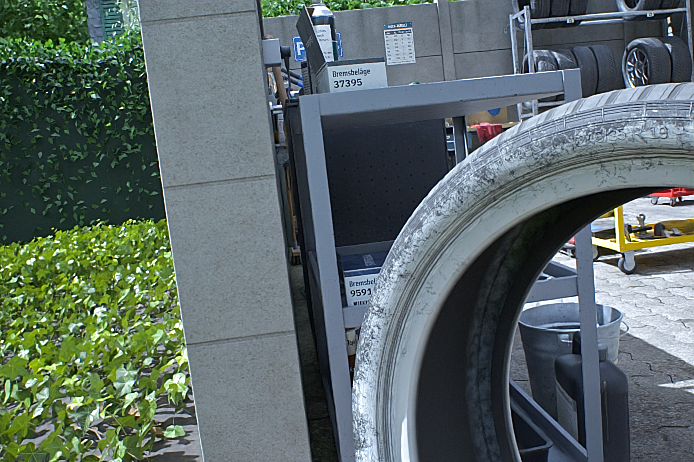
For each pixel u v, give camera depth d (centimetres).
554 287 109.6
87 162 772.6
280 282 103.7
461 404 82.9
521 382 199.4
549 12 627.0
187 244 101.5
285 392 105.8
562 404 145.6
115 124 771.7
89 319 323.1
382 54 676.5
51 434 151.5
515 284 76.8
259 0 181.4
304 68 131.9
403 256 62.5
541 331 164.9
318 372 230.8
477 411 84.2
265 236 102.6
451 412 81.9
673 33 682.5
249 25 98.7
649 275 316.5
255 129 100.6
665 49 633.5
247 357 104.5
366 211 189.3
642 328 236.8
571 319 185.5
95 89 769.0
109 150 772.8
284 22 662.5
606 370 134.5
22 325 342.5
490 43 687.0
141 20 97.0
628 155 47.7
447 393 81.6
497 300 82.5
